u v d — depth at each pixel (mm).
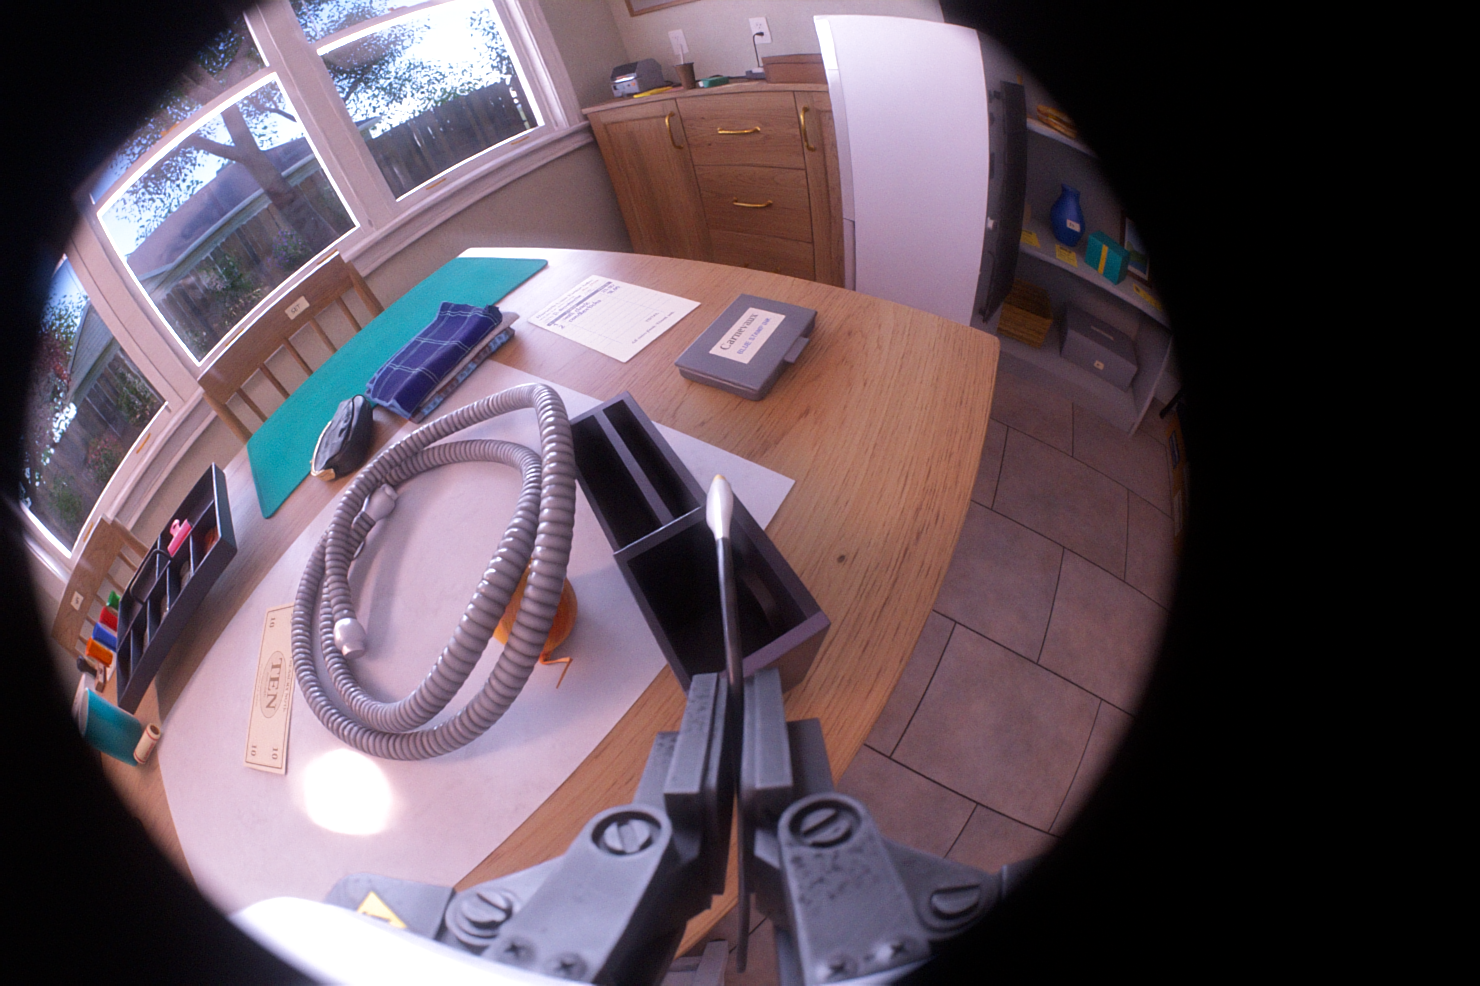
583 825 178
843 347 325
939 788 561
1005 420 985
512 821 186
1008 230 516
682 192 1421
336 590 284
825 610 213
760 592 163
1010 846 388
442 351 444
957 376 271
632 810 51
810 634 126
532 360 439
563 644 247
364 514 340
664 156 1330
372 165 1060
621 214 1794
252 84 637
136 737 264
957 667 697
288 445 521
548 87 1277
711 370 327
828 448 273
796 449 281
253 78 626
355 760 227
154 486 849
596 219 1713
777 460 281
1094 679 496
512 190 1394
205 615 369
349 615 277
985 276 581
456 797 201
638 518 277
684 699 208
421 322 603
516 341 474
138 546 534
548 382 405
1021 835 389
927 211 569
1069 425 876
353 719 247
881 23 349
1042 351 967
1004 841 405
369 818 198
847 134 593
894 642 188
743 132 1039
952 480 227
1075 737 450
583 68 1310
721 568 95
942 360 285
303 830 195
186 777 233
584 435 277
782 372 328
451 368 438
